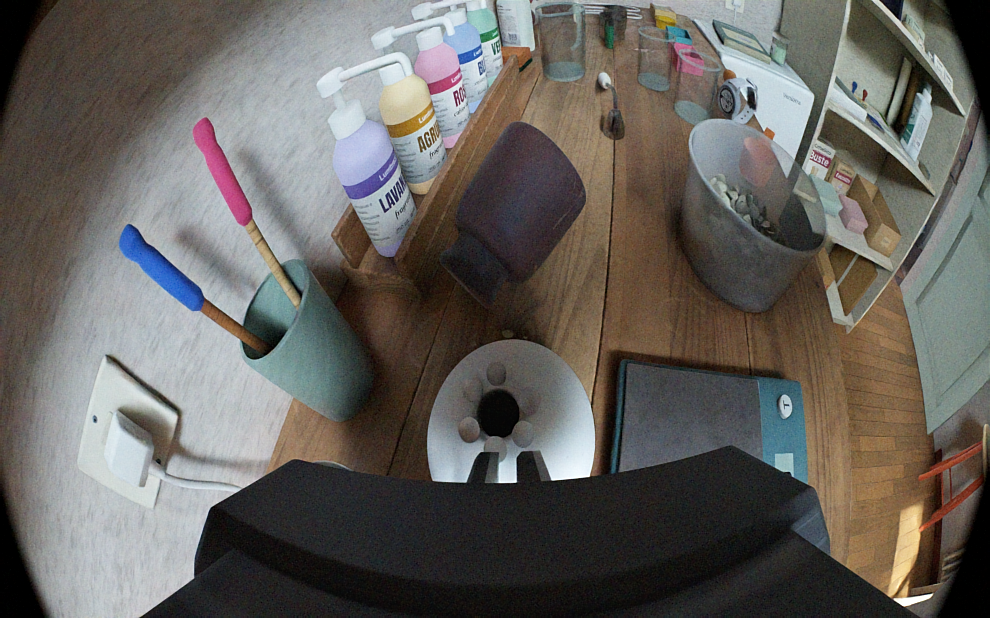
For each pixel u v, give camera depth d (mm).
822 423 148
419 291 291
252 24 157
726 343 215
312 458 241
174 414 141
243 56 161
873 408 581
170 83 105
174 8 81
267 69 189
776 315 210
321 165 281
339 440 246
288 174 243
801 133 514
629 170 339
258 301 204
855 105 333
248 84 176
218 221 180
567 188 232
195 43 113
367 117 331
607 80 415
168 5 75
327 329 205
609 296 263
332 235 269
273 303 218
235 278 204
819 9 289
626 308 254
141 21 58
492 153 242
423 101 270
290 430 259
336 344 215
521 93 487
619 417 194
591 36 613
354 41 278
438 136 307
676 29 547
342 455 238
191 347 164
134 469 87
